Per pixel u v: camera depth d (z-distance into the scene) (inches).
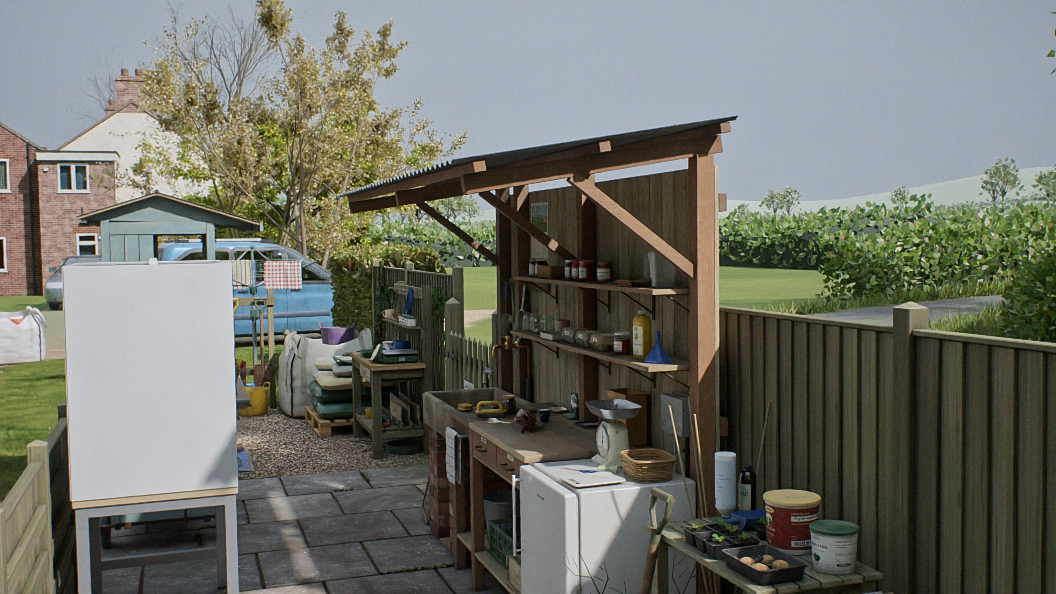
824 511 141.03
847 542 123.27
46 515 169.45
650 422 182.53
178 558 210.60
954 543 117.08
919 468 122.62
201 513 242.75
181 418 177.28
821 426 140.54
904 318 122.94
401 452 344.46
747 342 158.59
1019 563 108.48
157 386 175.74
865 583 123.82
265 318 692.82
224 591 212.44
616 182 193.46
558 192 223.28
